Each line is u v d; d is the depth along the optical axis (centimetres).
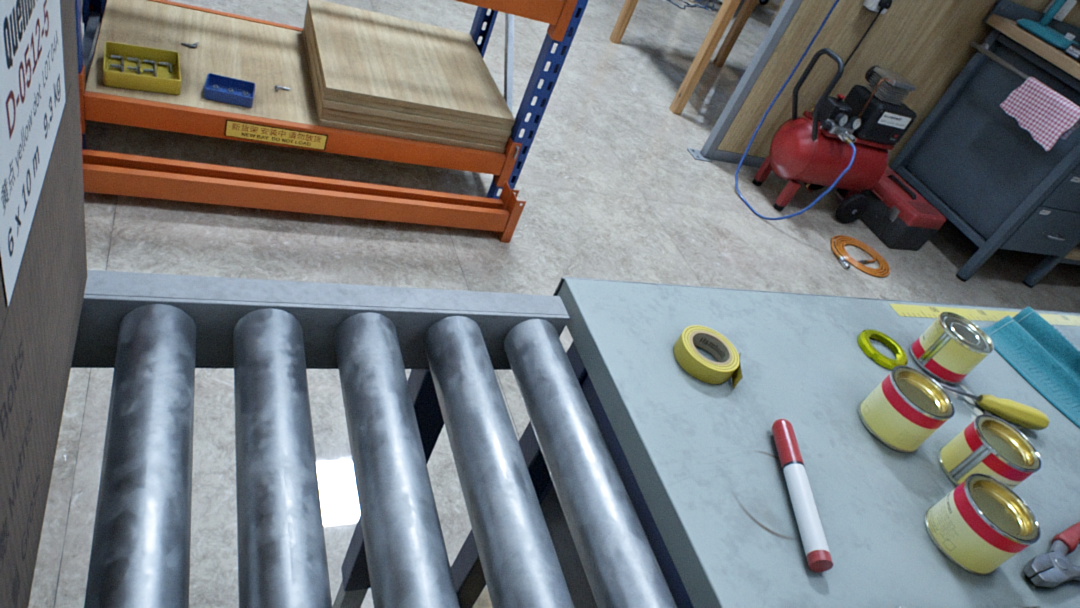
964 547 58.0
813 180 281.0
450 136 194.0
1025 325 95.7
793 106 273.1
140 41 181.0
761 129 298.4
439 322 60.1
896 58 293.1
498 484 49.5
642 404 60.3
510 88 209.7
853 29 276.4
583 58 339.9
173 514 40.6
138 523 39.1
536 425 58.0
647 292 73.0
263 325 52.6
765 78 280.3
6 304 26.5
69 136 38.7
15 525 30.2
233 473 124.7
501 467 50.5
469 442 52.2
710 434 60.4
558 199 233.5
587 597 75.6
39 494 35.5
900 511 61.5
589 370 65.0
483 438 52.1
